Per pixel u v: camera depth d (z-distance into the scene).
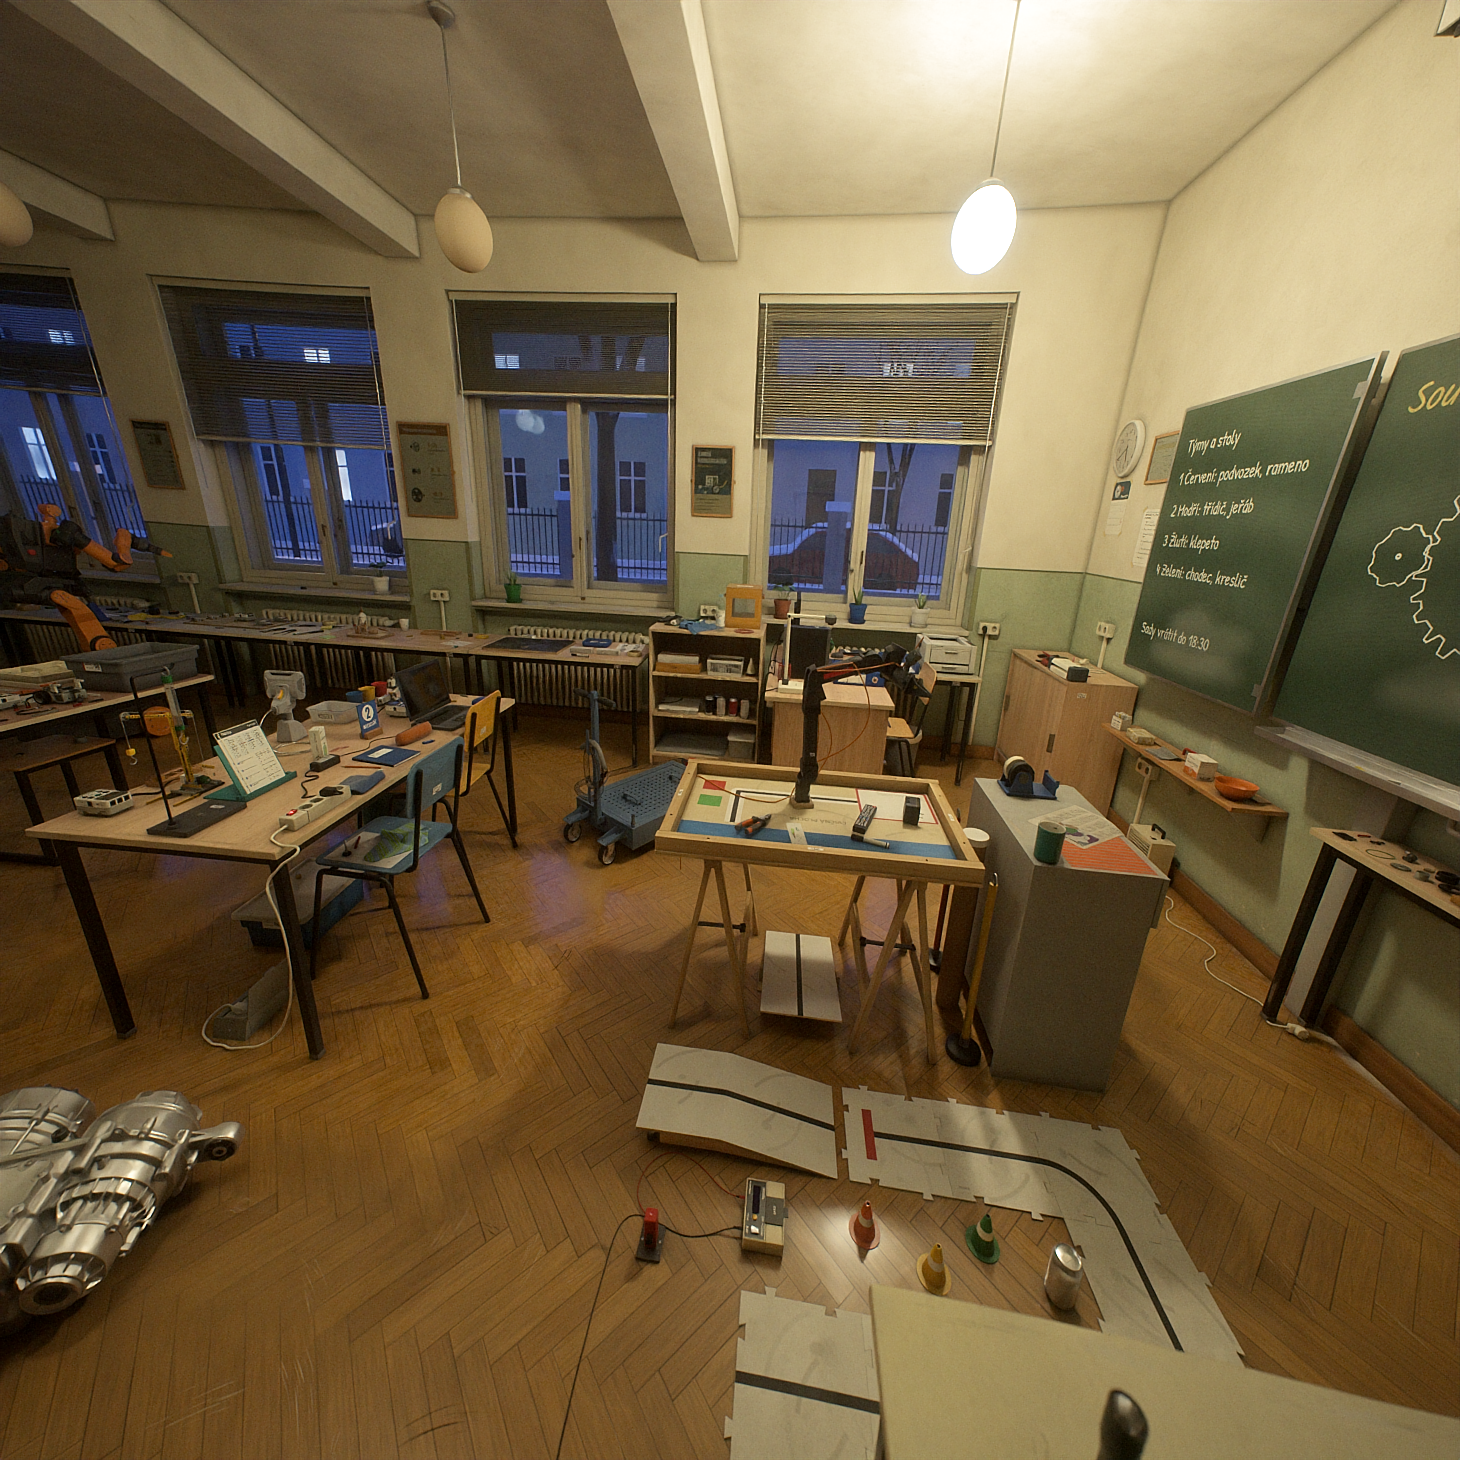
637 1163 1.745
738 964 2.126
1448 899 1.808
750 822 2.126
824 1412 1.286
